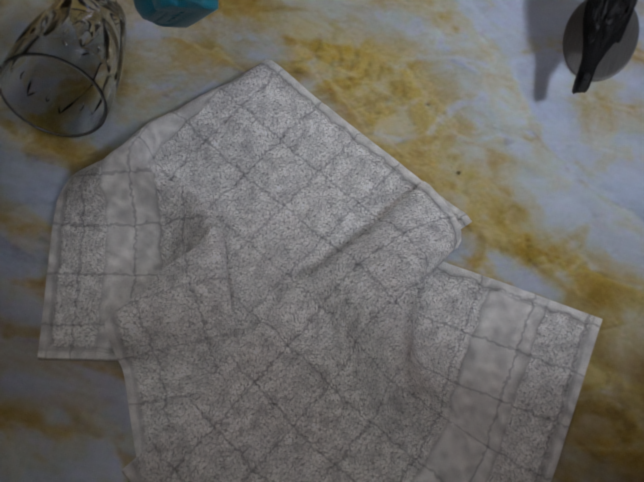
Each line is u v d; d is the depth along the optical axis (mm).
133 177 981
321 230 996
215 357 937
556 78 1064
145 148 1004
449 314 966
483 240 998
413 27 1084
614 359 956
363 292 941
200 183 1012
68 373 947
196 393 907
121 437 926
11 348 955
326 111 1040
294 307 954
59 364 950
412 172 1024
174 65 1065
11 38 1075
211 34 1079
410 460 916
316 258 985
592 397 943
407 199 993
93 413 934
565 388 942
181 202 979
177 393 937
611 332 966
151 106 1048
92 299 968
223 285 932
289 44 1076
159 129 1015
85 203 995
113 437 926
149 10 795
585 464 921
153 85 1057
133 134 1007
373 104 1051
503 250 994
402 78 1062
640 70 1068
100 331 957
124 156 982
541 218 1007
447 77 1063
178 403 933
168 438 893
